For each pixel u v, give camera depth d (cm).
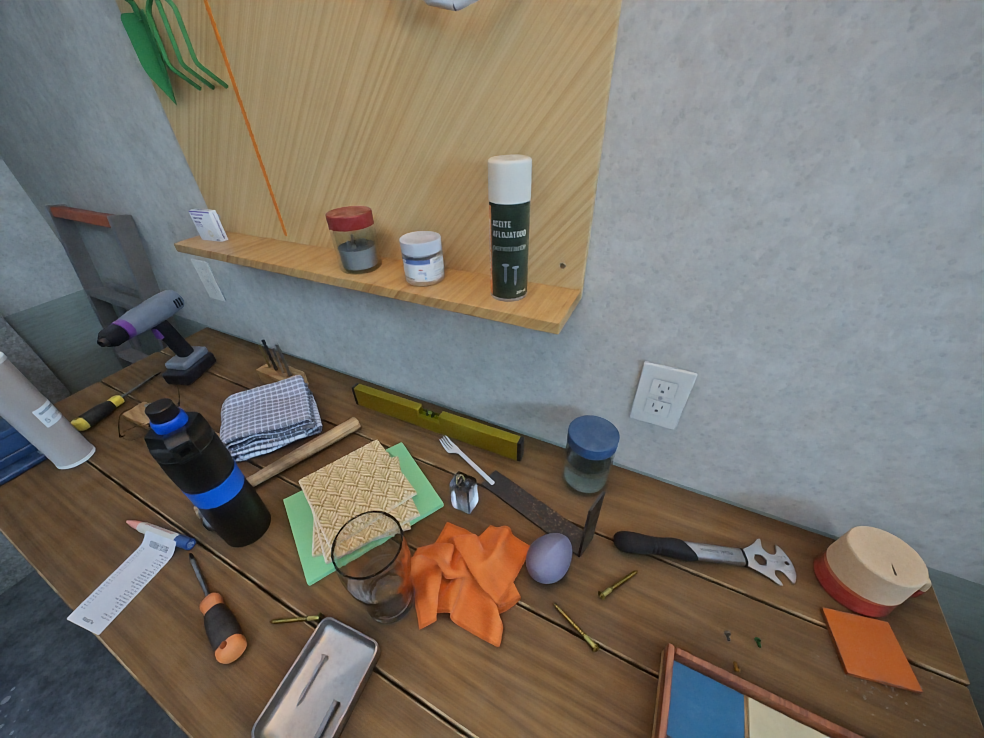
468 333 69.6
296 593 54.5
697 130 38.9
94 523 65.0
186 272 106.9
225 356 105.2
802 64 33.1
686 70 36.7
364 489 63.9
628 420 63.8
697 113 38.1
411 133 52.0
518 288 50.3
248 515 58.1
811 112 34.4
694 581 53.4
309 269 63.9
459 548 55.6
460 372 76.6
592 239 49.9
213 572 57.4
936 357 40.0
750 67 34.6
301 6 49.2
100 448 79.1
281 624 51.4
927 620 48.3
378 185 59.2
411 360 81.8
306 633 50.4
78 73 80.0
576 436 60.3
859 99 32.7
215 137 69.9
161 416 47.1
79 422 81.6
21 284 133.5
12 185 126.1
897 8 29.2
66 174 107.8
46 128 98.8
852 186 35.9
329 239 70.9
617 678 45.2
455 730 42.2
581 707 43.2
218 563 58.5
